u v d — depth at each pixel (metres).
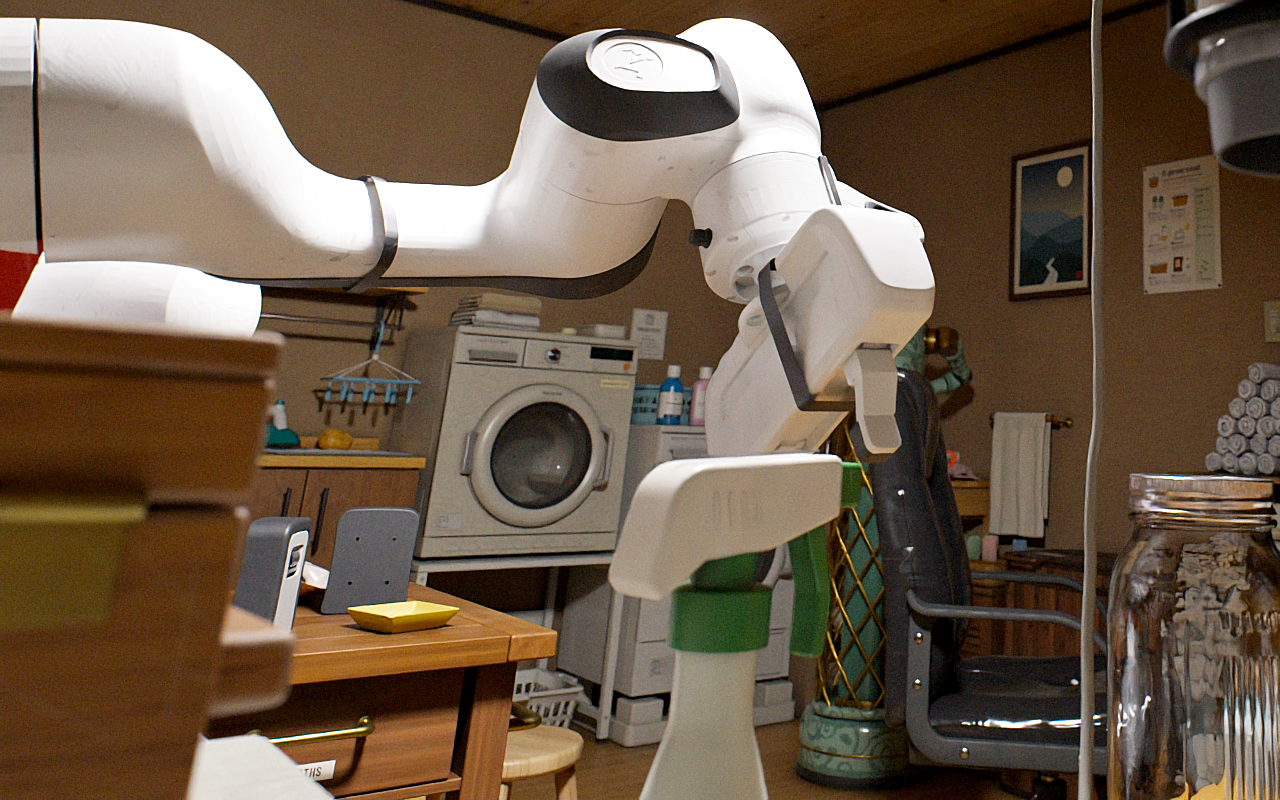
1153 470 3.473
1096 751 1.811
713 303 4.700
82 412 0.164
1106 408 3.661
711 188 0.642
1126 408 3.602
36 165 0.485
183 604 0.169
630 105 0.613
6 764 0.152
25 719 0.154
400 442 3.676
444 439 3.431
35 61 0.495
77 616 0.159
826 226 0.563
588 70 0.616
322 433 3.538
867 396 0.539
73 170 0.467
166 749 0.164
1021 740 1.843
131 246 0.501
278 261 0.569
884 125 4.898
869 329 0.538
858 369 0.544
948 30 4.261
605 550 3.885
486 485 3.444
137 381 0.169
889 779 3.168
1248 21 0.276
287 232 0.562
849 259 0.546
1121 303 3.712
